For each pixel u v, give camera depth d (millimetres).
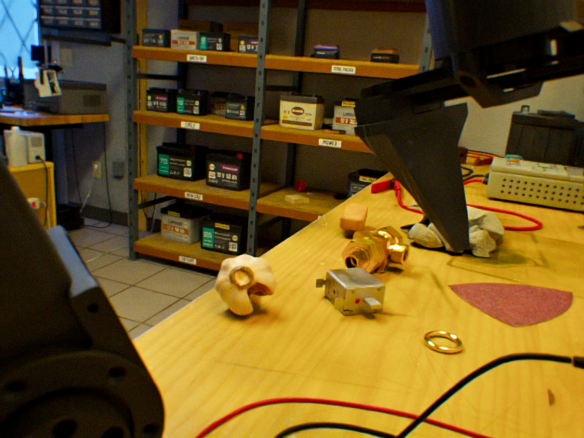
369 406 353
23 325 132
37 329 134
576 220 974
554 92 2415
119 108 3337
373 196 1030
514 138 1463
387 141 248
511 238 811
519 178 1054
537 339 478
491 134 2558
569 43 190
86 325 136
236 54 2419
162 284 2652
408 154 251
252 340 432
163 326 442
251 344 425
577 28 187
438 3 201
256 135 2475
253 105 2659
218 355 405
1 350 130
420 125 257
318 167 2932
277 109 2940
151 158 3338
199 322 455
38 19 3427
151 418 154
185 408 338
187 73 3096
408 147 252
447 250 721
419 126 257
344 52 2725
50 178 2610
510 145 1472
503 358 211
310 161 2941
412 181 254
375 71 2201
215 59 2460
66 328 138
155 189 2769
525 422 355
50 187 2620
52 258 132
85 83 2957
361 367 405
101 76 3329
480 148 2592
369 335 458
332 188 2932
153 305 2411
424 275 617
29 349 134
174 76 3006
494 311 529
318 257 648
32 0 3425
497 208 986
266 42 2358
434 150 260
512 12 185
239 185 2694
